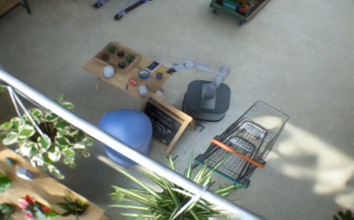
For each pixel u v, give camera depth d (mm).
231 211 795
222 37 5061
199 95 4285
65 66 4679
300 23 5316
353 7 5629
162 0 5308
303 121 4560
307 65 4962
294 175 4224
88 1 5216
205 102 4239
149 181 4084
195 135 4376
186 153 4266
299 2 5534
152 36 4983
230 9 4899
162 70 4057
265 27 5213
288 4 5485
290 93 4732
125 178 4079
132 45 4893
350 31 5352
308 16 5404
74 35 4912
